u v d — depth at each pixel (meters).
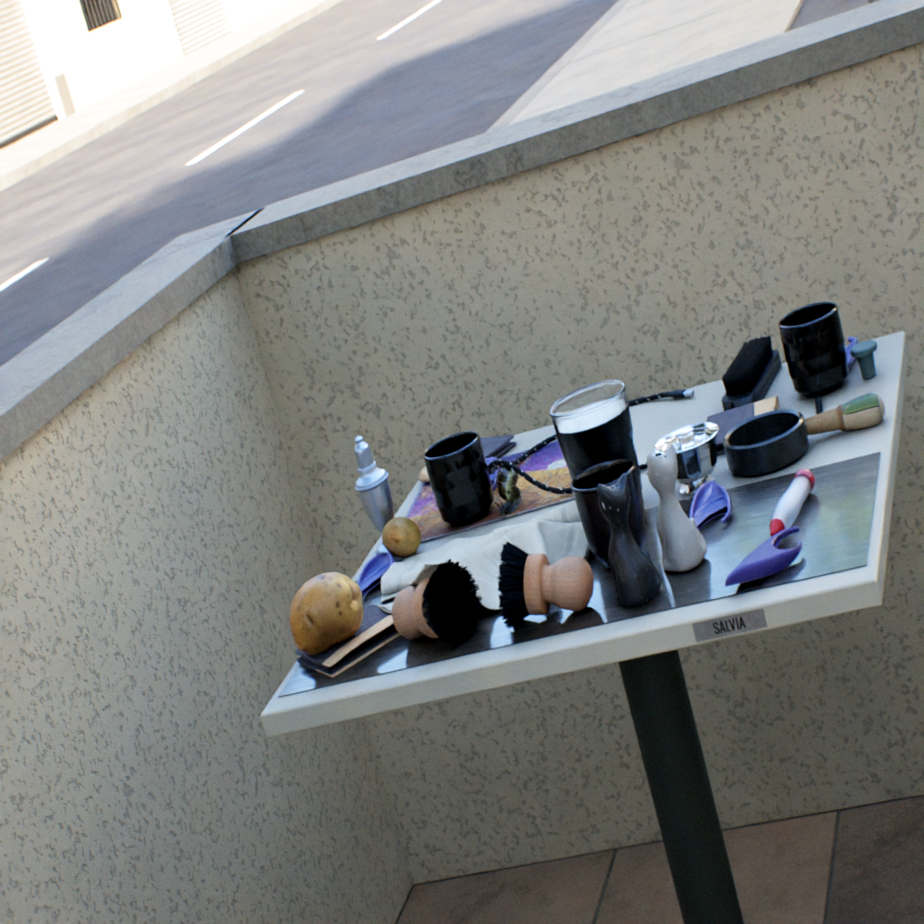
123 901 2.387
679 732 2.215
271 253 2.978
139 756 2.480
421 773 3.195
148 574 2.581
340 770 3.065
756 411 2.248
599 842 3.139
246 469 2.920
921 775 2.940
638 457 2.300
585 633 1.873
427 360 2.959
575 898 3.036
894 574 2.852
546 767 3.124
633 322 2.846
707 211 2.762
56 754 2.299
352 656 2.028
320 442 3.056
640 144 2.759
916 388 2.756
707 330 2.817
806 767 2.991
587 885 3.059
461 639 1.956
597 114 2.750
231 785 2.706
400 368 2.976
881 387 2.216
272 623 2.917
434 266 2.908
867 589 1.754
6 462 2.301
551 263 2.853
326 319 2.986
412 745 3.183
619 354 2.867
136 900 2.416
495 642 1.931
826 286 2.747
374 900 3.107
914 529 2.822
